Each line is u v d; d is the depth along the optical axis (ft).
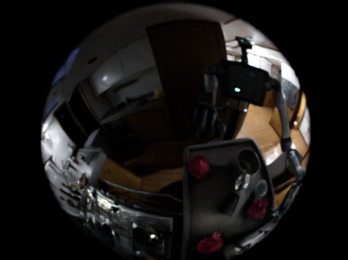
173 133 5.330
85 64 1.073
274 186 1.515
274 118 3.792
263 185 0.635
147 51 2.446
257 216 0.304
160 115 4.329
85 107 3.457
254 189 0.710
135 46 2.099
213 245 0.244
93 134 3.984
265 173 0.804
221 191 0.978
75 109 3.309
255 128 4.926
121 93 5.051
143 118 4.481
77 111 3.512
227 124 2.844
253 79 0.932
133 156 5.613
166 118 4.470
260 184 0.698
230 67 1.083
